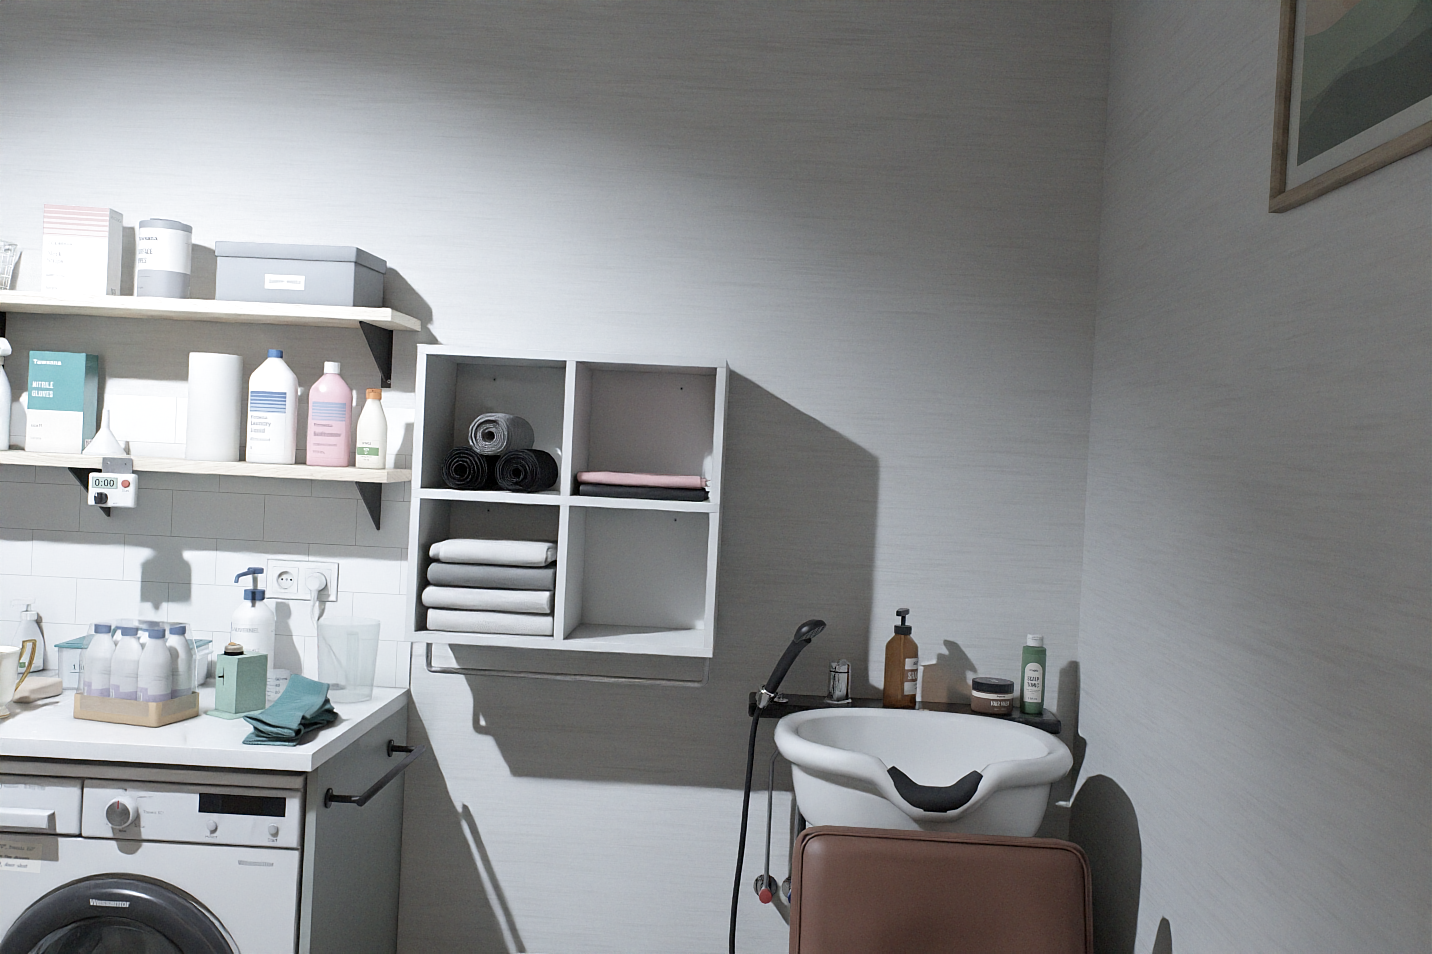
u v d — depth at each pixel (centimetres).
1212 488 202.2
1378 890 144.2
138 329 285.2
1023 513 279.5
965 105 278.7
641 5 280.7
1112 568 255.9
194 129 284.2
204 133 284.1
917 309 279.7
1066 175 278.2
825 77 279.6
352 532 283.6
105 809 224.3
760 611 281.7
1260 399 184.7
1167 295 229.6
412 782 284.6
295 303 263.1
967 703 280.5
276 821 225.4
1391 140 145.5
